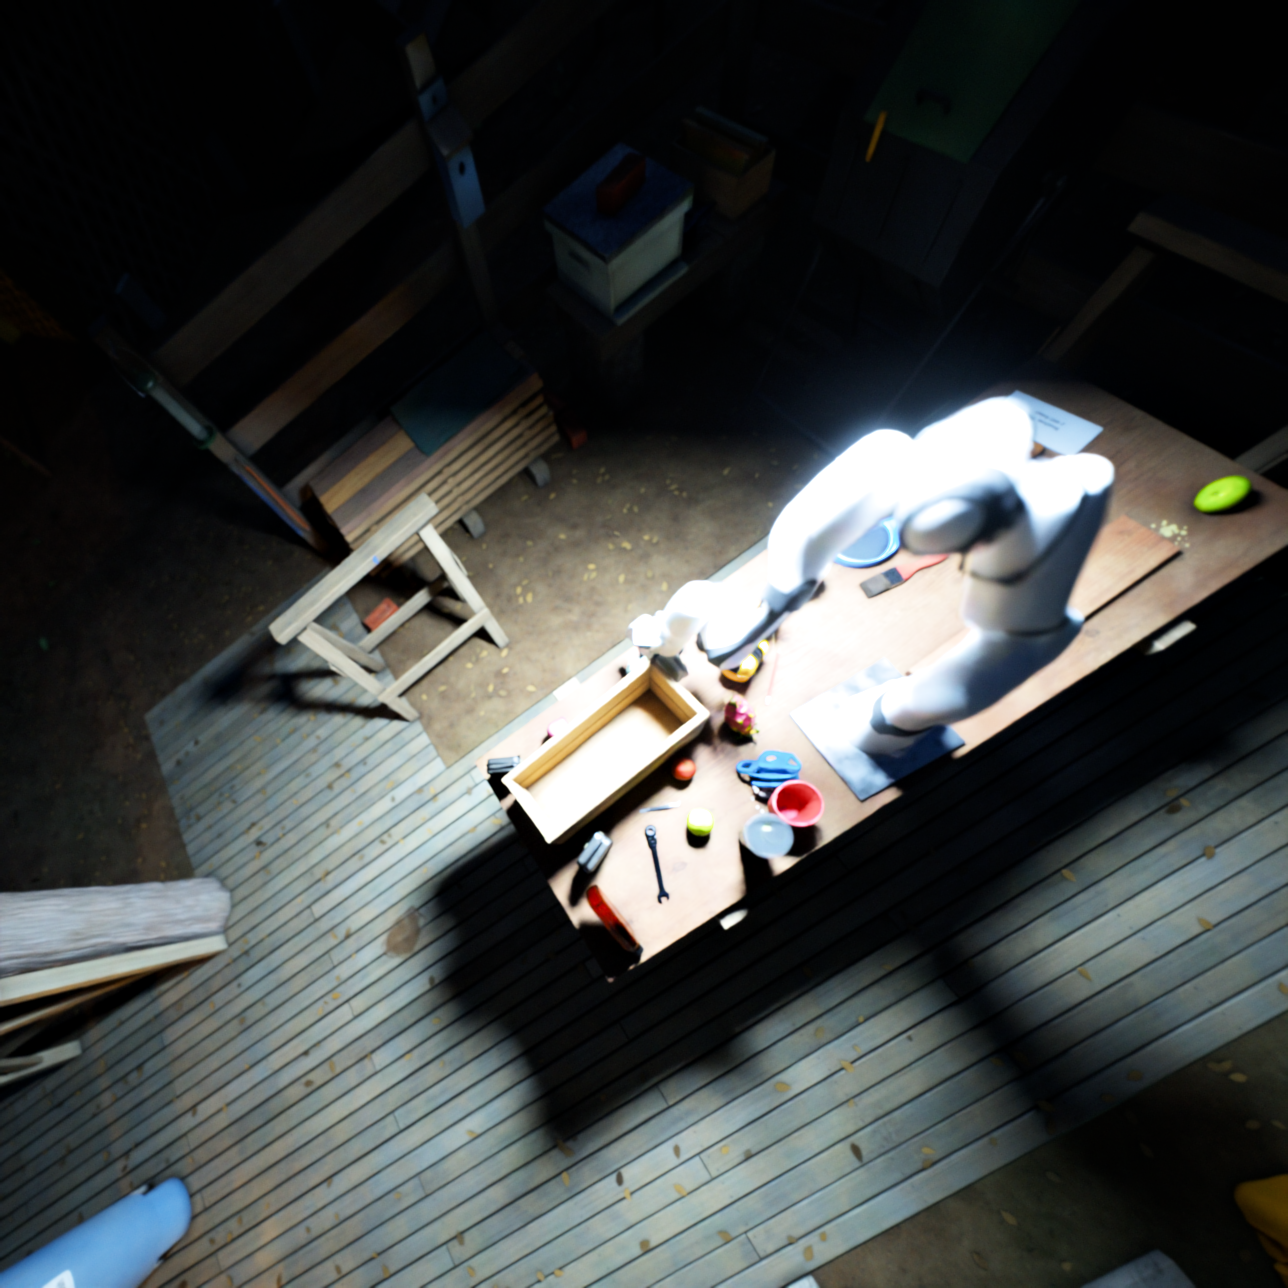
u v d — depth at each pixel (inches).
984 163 41.85
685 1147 60.55
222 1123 78.93
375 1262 67.53
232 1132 78.05
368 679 73.73
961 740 36.16
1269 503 34.55
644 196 65.55
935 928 58.62
